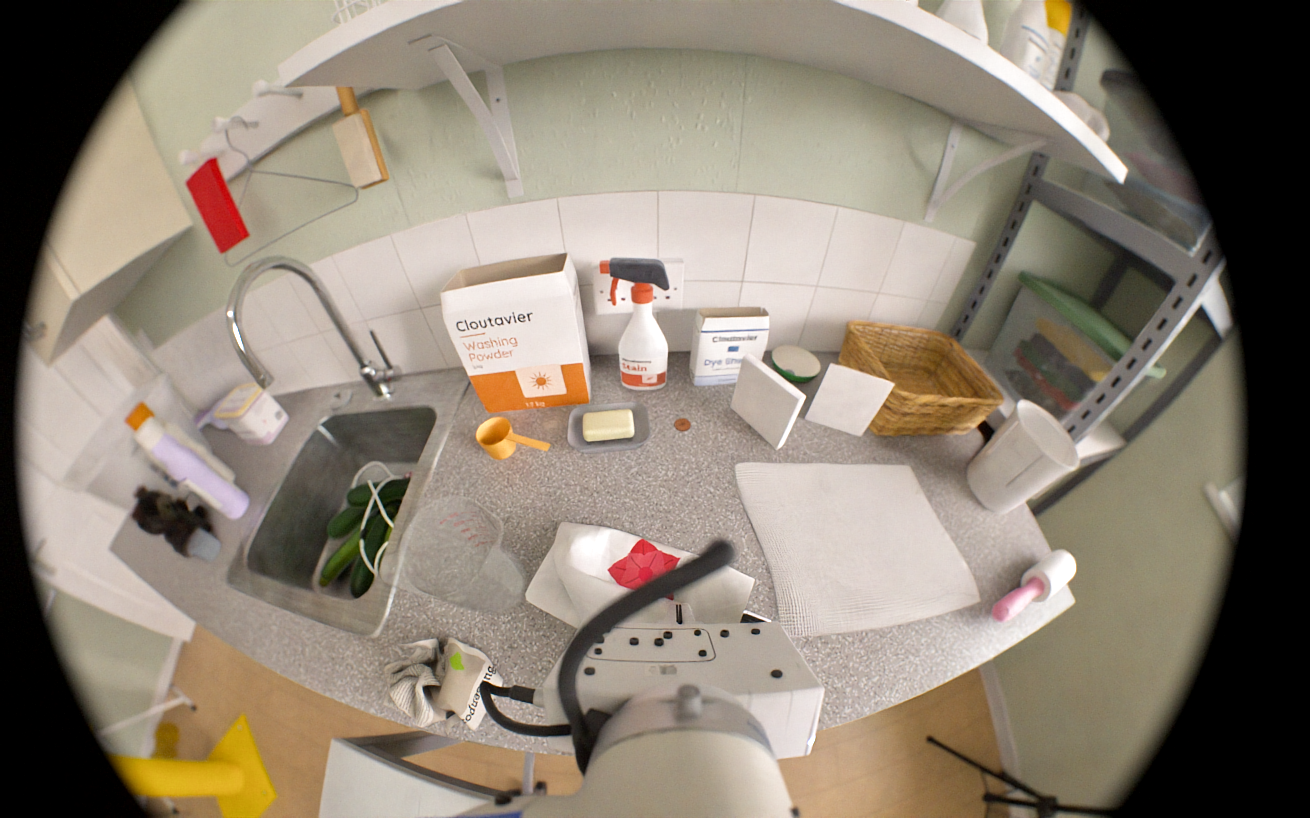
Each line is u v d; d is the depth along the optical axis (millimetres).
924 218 386
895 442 455
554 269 448
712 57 263
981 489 358
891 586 310
